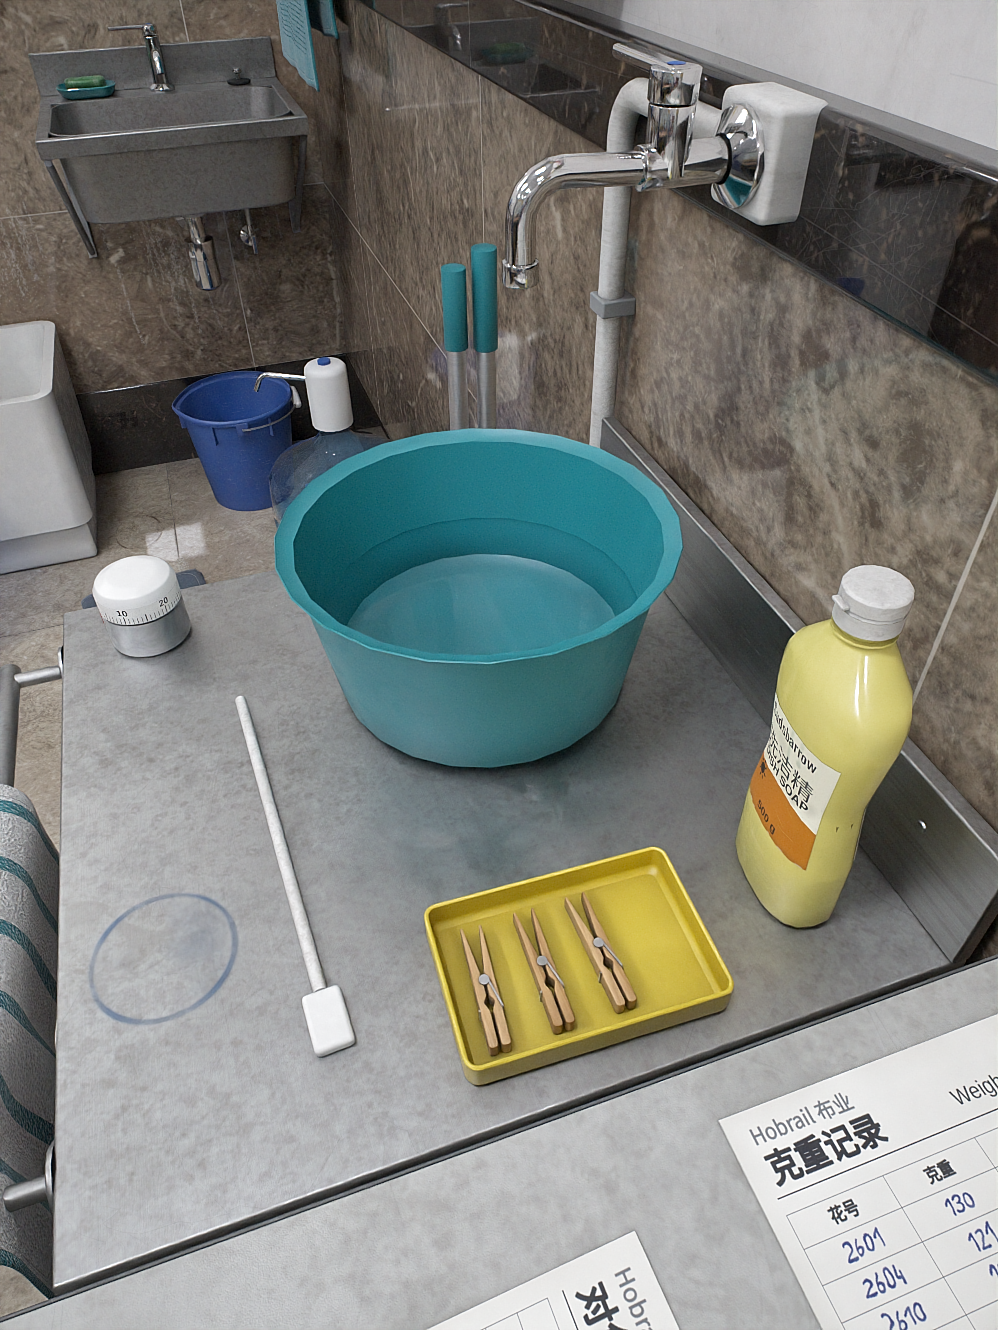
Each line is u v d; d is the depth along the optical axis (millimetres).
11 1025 528
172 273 2079
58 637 1855
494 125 960
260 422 2027
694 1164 370
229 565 2027
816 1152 371
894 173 439
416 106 1218
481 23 902
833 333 524
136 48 1789
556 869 570
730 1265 344
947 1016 413
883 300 466
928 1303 333
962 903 497
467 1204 360
